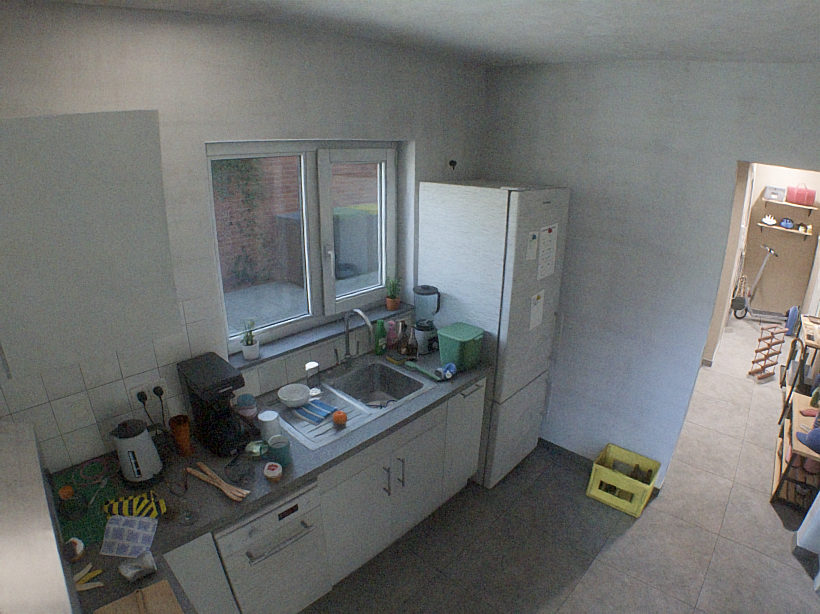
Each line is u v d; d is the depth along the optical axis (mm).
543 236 2329
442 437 2252
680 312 2228
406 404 2019
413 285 2696
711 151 1917
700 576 1877
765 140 1709
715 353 4317
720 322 4018
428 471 2237
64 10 1109
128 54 1302
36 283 1030
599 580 1965
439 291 2562
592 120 2331
